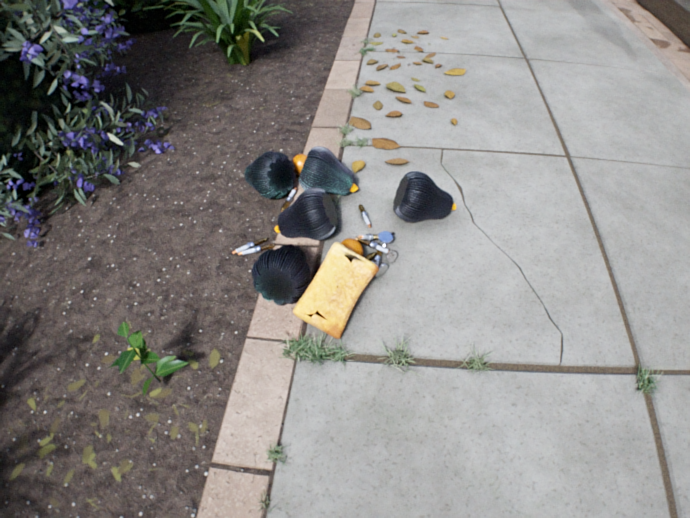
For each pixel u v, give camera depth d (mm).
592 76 1293
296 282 688
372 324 717
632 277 756
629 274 761
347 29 1581
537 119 1120
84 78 847
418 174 811
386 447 583
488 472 552
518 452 567
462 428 595
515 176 959
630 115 1136
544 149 1028
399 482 551
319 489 548
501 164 989
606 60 1384
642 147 1033
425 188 796
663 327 682
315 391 643
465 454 570
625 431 571
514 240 830
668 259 781
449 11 1702
